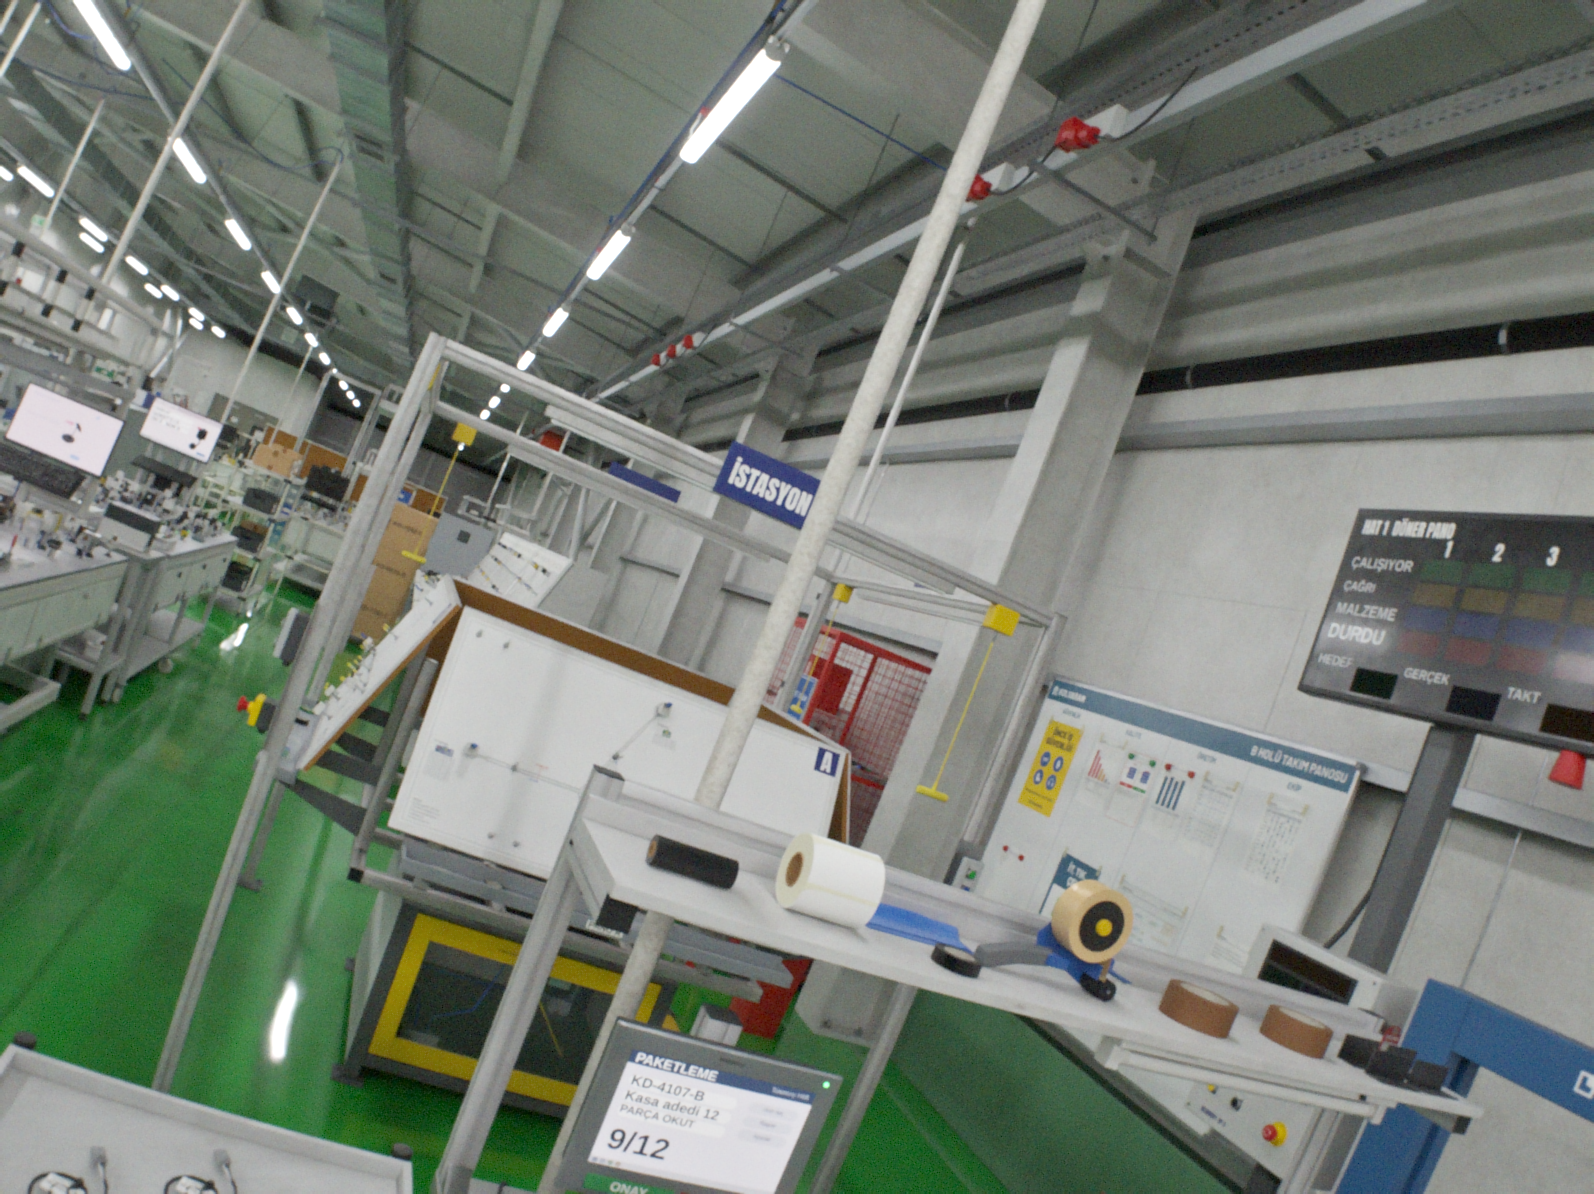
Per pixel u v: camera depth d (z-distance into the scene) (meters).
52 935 3.165
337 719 3.138
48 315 3.589
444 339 2.655
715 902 1.303
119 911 3.548
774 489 2.957
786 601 1.597
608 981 3.441
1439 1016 2.183
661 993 3.504
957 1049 5.033
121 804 4.486
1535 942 2.921
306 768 2.957
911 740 5.733
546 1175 1.562
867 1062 3.233
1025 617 3.272
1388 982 2.387
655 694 3.221
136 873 3.906
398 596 11.753
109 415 4.923
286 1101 2.923
